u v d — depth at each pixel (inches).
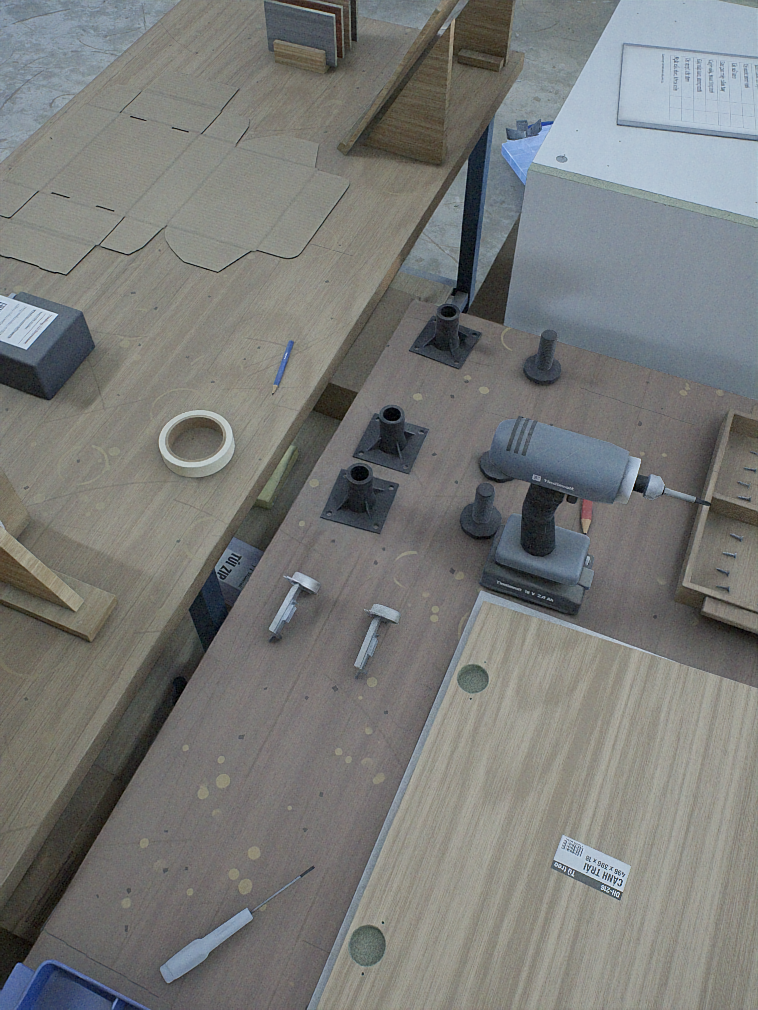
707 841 34.62
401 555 44.20
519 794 36.29
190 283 56.51
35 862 53.78
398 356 51.89
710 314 51.71
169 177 62.51
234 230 59.28
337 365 54.04
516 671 39.53
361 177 62.78
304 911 34.92
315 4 68.07
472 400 49.98
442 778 36.94
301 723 39.27
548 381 50.43
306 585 41.19
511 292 56.41
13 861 36.69
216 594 52.19
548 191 49.72
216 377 51.96
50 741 39.57
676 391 50.42
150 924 34.64
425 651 41.25
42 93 123.12
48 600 42.73
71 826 54.99
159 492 47.28
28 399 50.95
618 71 54.82
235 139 65.10
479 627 40.99
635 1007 31.50
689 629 41.94
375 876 34.85
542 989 32.07
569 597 41.20
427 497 46.20
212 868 35.82
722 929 32.75
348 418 49.21
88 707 40.48
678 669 38.96
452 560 44.04
